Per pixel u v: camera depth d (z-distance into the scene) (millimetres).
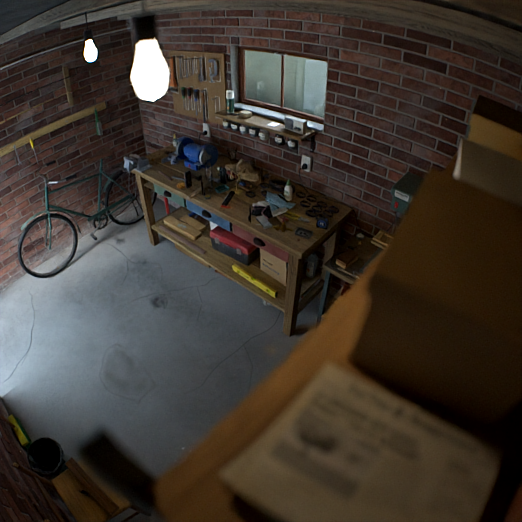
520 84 1168
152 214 3255
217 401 2267
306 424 384
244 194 2479
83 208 3449
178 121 3108
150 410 2202
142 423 2126
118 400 2245
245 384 2364
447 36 1203
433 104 1580
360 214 2339
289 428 381
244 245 2789
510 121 745
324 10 1534
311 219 2252
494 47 1071
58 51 2390
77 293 2998
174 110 3027
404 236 398
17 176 2687
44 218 2818
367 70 1730
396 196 1758
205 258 2955
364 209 2293
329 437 369
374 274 356
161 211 3911
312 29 1784
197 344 2615
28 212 2944
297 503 312
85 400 2224
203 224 3239
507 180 590
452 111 1525
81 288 3044
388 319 384
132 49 2957
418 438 355
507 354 292
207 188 2551
